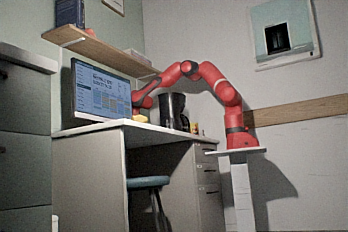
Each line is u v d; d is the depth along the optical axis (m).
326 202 2.067
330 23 2.202
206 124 2.518
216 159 2.382
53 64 1.076
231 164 1.915
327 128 2.123
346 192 2.024
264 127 2.311
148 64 2.458
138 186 1.583
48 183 1.004
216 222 2.187
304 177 2.146
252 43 2.367
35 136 0.990
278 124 2.269
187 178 2.051
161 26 2.838
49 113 1.053
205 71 2.068
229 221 2.335
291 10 2.272
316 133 2.149
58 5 1.940
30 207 0.937
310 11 2.208
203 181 2.106
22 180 0.926
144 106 2.231
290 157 2.203
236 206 1.868
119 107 2.103
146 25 2.915
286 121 2.228
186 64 2.065
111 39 2.455
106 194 1.398
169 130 1.749
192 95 2.608
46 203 0.986
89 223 1.419
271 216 2.208
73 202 1.476
